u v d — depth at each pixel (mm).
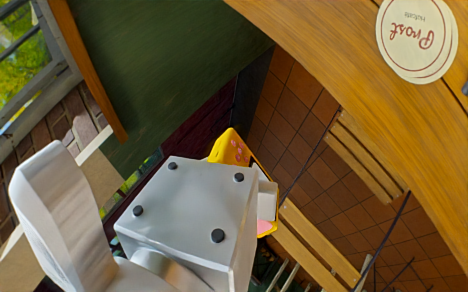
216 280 76
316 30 278
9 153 412
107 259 59
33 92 449
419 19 160
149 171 1384
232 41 801
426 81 189
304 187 1869
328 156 1426
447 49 149
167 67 583
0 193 366
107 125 534
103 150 529
